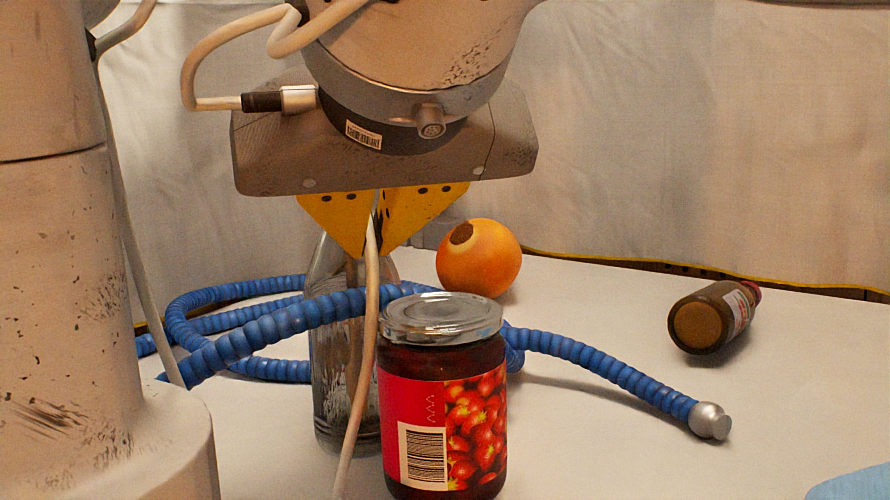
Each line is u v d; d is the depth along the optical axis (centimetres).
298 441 53.8
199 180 79.5
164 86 74.1
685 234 89.2
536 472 49.0
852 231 79.6
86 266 24.6
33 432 24.1
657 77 87.0
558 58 90.2
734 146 83.1
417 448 43.4
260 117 33.3
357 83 27.4
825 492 44.9
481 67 27.1
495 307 44.4
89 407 25.2
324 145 32.0
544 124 92.9
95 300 25.1
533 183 96.1
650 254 92.4
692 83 84.7
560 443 52.3
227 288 81.3
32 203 22.9
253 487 48.4
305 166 32.9
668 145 88.2
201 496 27.3
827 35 75.6
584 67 89.6
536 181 95.6
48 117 22.9
